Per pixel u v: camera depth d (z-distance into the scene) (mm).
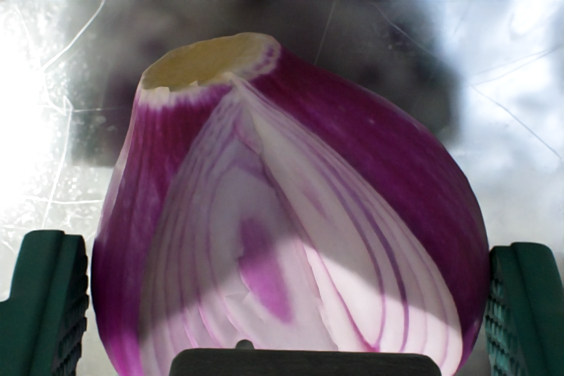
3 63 284
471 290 249
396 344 262
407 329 259
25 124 290
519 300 251
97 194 299
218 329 256
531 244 267
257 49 246
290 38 286
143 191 245
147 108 246
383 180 241
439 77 293
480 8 286
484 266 257
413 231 241
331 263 258
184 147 241
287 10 283
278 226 257
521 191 307
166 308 249
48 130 291
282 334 266
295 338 268
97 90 288
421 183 246
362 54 289
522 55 292
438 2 285
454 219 248
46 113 290
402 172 245
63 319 243
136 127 249
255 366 172
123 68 286
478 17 287
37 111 289
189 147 241
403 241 244
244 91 243
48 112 290
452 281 245
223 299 255
